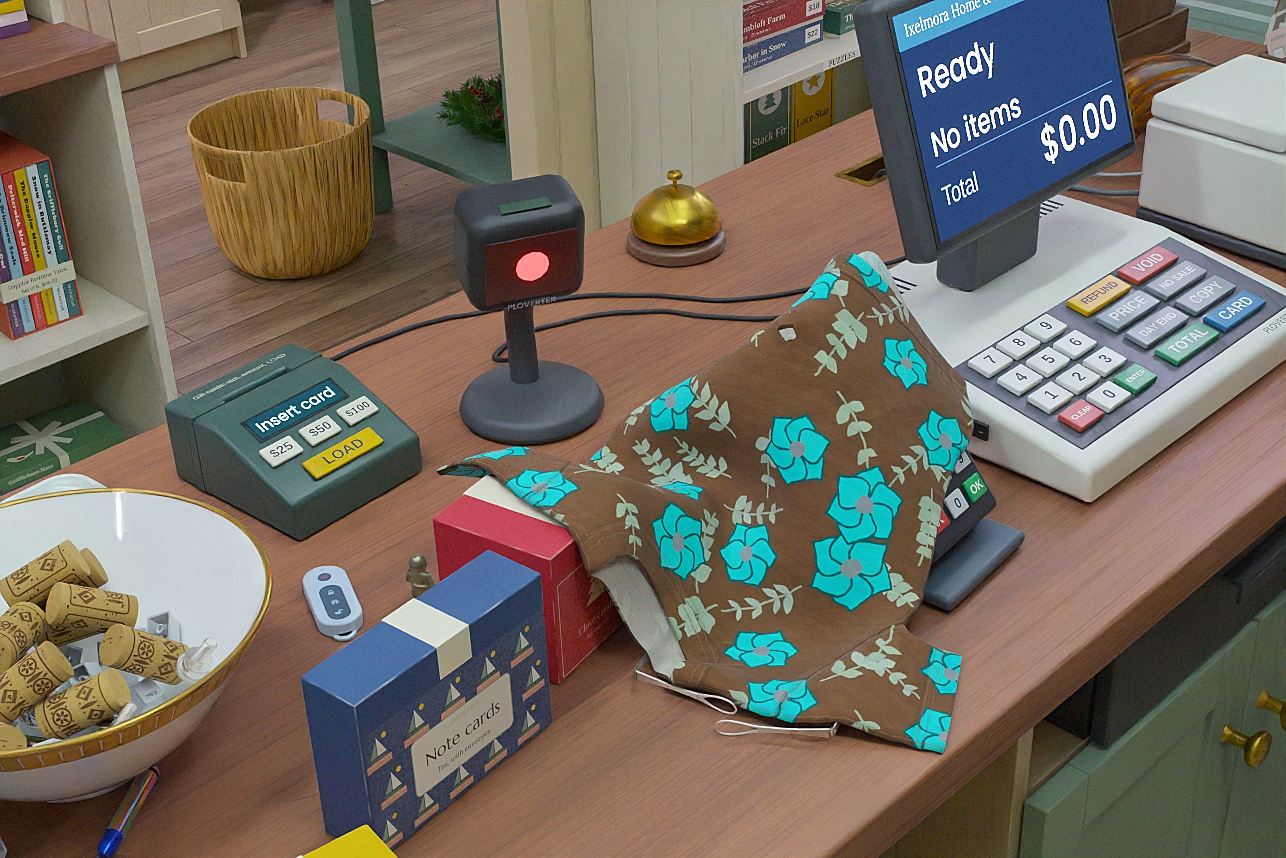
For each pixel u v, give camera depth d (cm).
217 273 371.7
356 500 123.9
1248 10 490.3
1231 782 144.2
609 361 141.3
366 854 86.5
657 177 337.6
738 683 104.4
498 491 108.9
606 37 332.7
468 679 96.5
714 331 145.0
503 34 330.0
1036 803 120.0
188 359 340.1
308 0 527.3
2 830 98.3
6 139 248.5
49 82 229.7
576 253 127.2
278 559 119.5
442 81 464.9
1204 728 136.9
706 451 114.5
